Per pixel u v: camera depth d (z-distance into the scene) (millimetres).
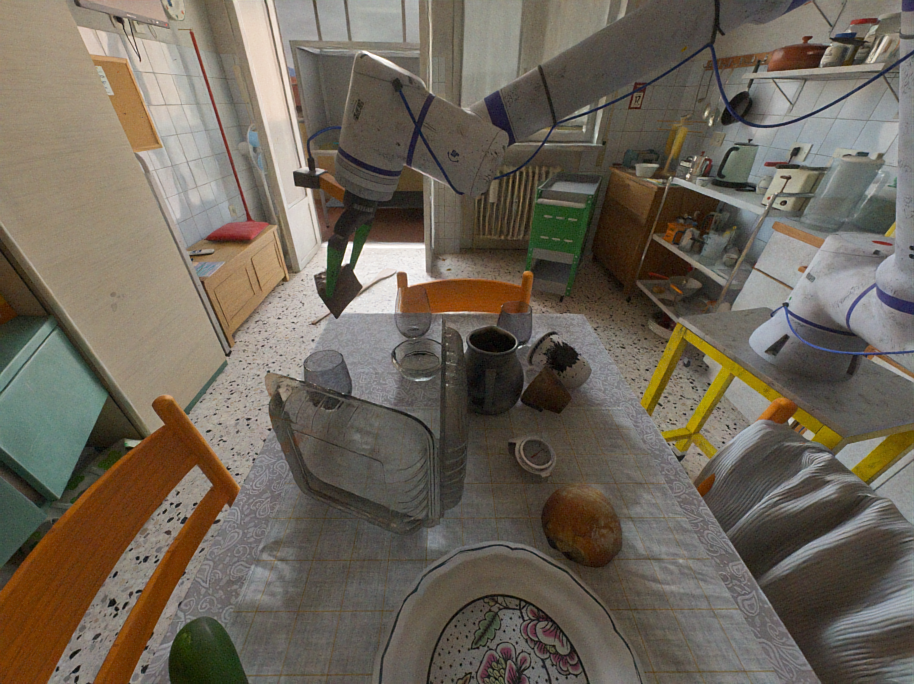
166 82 2034
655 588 422
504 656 363
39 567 395
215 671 322
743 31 2148
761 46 2025
